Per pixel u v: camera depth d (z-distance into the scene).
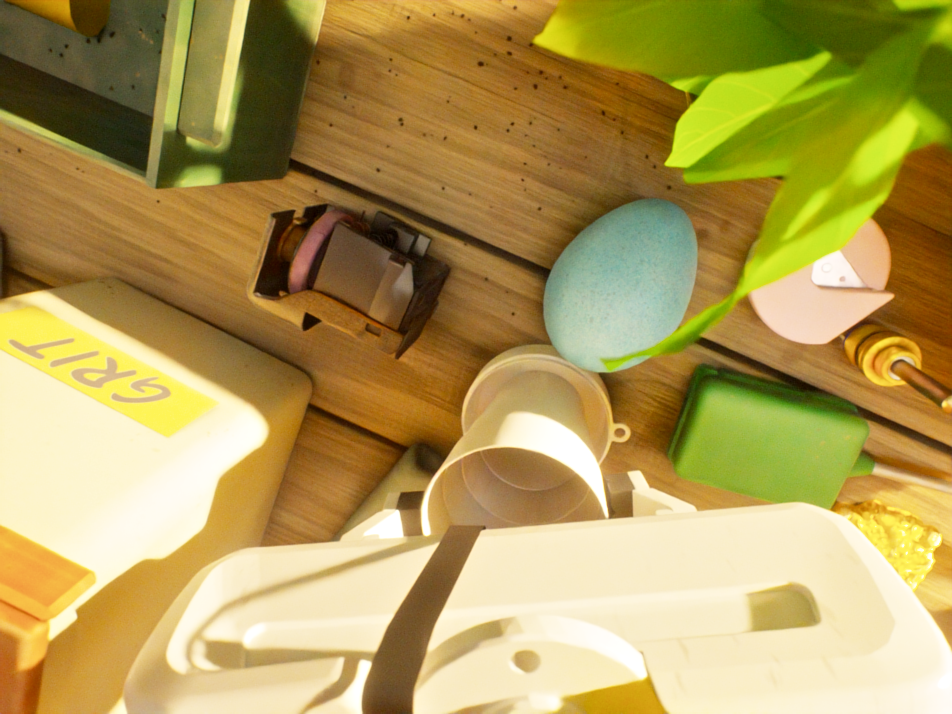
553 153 0.263
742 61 0.079
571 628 0.122
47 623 0.141
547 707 0.122
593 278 0.225
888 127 0.070
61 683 0.168
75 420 0.215
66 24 0.256
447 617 0.150
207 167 0.224
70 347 0.248
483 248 0.289
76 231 0.322
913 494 0.287
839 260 0.246
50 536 0.170
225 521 0.273
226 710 0.116
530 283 0.286
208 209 0.303
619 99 0.250
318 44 0.264
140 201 0.308
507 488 0.282
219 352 0.300
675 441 0.289
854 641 0.125
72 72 0.286
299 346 0.321
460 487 0.255
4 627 0.137
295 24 0.241
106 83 0.284
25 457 0.191
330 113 0.274
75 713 0.202
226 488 0.252
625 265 0.221
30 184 0.317
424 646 0.122
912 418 0.274
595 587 0.152
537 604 0.148
